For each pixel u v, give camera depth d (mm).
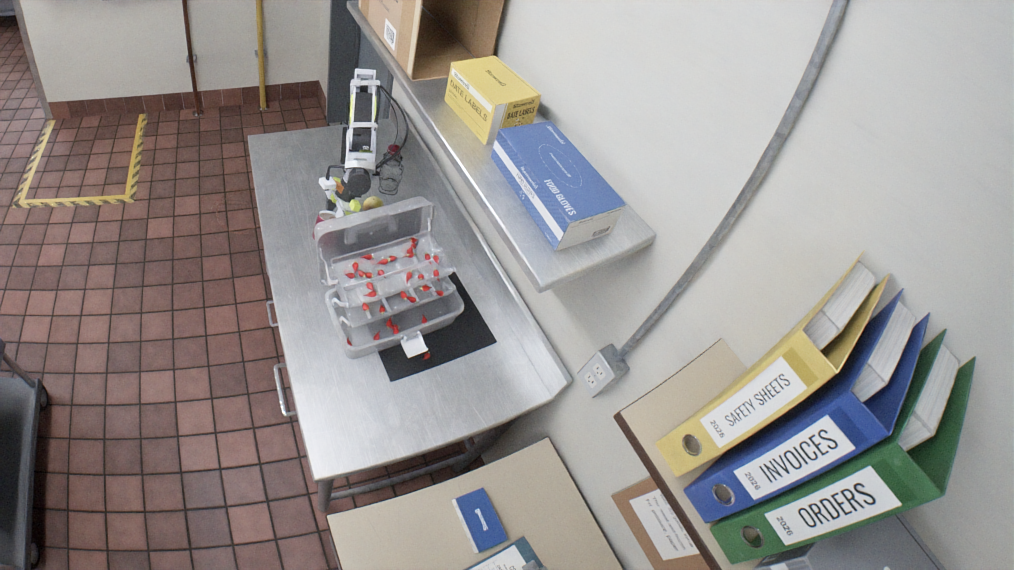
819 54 371
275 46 3284
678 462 318
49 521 851
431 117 950
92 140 2866
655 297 633
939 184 217
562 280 586
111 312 1766
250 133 3105
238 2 3059
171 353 1636
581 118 847
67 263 1960
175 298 1897
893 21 286
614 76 756
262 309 1904
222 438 1327
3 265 1849
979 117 181
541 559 549
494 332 1014
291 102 3479
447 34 1314
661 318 611
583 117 841
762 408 245
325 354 958
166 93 3205
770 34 457
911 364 157
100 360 1534
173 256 2122
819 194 374
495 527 623
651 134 672
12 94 3224
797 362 227
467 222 1258
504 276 1074
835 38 363
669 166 632
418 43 1252
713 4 546
